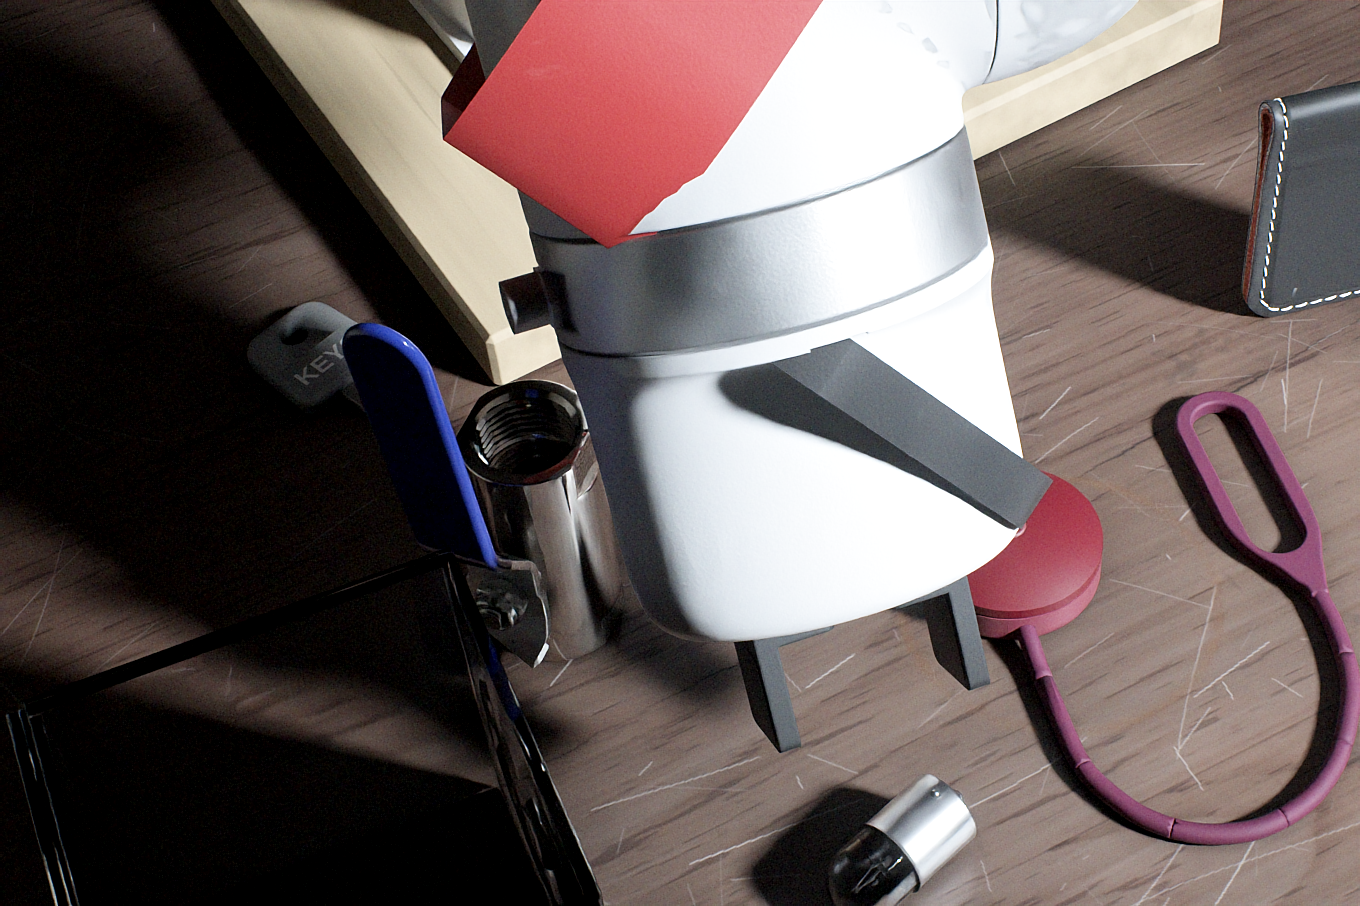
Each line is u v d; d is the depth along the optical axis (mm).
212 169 606
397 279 575
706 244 383
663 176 380
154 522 531
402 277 575
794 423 403
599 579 485
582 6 369
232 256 585
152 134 616
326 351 555
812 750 479
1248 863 455
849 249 386
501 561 446
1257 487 514
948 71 397
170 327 570
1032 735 478
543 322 412
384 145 581
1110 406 532
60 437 550
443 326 564
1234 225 566
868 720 483
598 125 377
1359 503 509
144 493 537
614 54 372
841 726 482
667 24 371
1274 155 506
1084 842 461
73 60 638
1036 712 481
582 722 488
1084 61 583
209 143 612
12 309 578
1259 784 466
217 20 645
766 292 385
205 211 596
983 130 579
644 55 372
